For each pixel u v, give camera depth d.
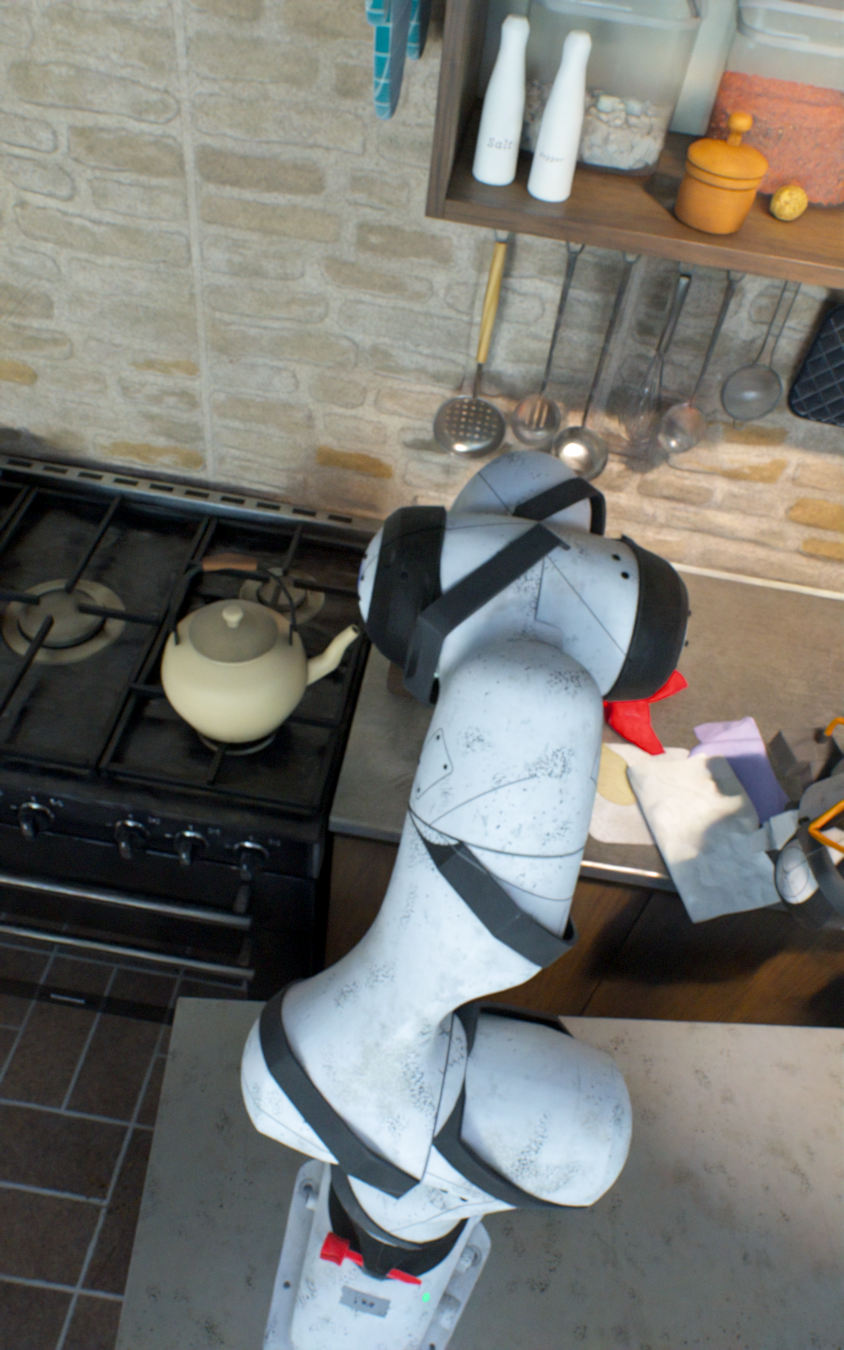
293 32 1.090
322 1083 0.571
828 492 1.440
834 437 1.365
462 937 0.540
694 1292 0.856
